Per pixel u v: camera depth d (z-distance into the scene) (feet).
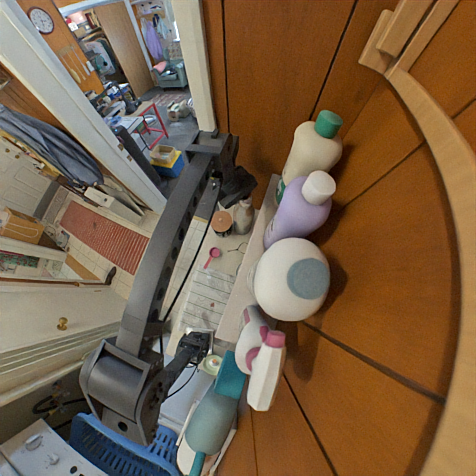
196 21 0.436
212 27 0.481
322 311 0.618
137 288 0.490
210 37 0.539
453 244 0.170
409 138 0.323
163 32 5.308
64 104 1.300
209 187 6.006
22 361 0.586
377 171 0.500
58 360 0.942
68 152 1.953
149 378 0.367
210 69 0.751
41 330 1.297
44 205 5.518
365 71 0.469
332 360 0.404
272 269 0.485
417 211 0.285
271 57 0.598
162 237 0.578
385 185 0.441
